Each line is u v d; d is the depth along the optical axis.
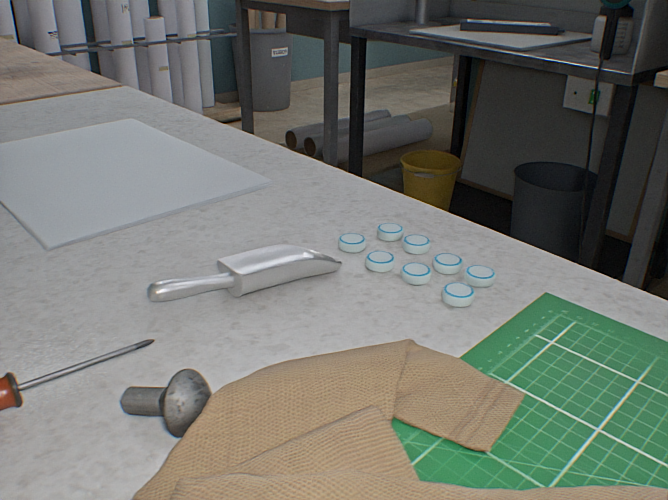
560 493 0.230
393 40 1.948
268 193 0.552
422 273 0.409
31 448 0.273
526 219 1.883
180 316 0.372
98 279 0.410
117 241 0.462
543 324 0.364
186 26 3.526
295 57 4.615
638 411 0.297
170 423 0.268
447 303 0.388
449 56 5.807
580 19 2.002
